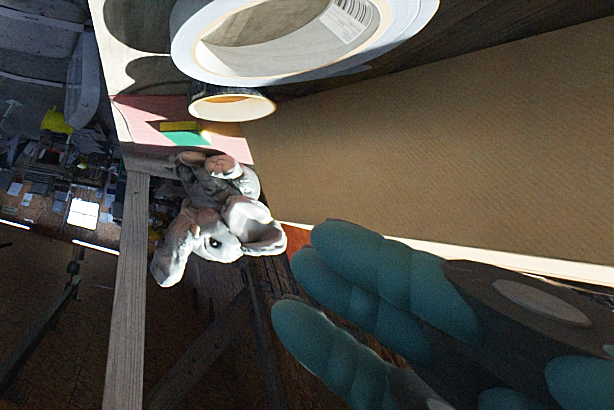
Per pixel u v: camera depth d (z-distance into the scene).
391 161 0.147
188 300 3.575
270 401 1.357
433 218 0.124
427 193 0.129
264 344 1.464
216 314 2.417
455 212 0.119
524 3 0.114
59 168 4.029
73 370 1.637
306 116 0.204
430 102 0.145
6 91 2.619
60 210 6.572
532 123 0.113
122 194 5.276
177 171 0.501
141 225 0.720
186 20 0.121
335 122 0.183
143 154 0.581
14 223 6.586
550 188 0.102
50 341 1.899
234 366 1.944
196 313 3.115
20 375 1.496
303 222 0.169
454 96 0.138
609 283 0.118
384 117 0.160
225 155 0.418
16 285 2.812
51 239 5.954
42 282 3.073
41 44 1.055
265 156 0.218
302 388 1.197
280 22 0.151
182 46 0.138
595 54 0.108
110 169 6.808
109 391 0.494
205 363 1.464
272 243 0.334
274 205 0.191
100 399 1.445
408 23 0.097
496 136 0.119
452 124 0.133
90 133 3.013
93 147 4.460
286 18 0.148
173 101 0.280
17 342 1.802
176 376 1.445
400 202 0.136
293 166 0.193
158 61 0.216
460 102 0.135
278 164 0.204
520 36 0.129
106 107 2.471
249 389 1.691
